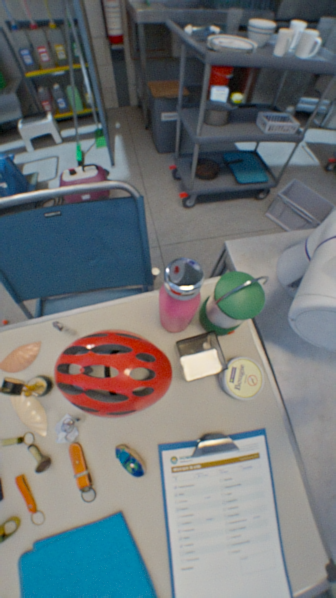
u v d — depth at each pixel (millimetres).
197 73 1926
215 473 335
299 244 517
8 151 1791
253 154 1530
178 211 1479
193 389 395
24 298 661
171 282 237
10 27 1304
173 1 1304
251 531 294
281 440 359
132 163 1688
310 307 290
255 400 388
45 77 1657
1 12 1258
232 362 366
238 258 583
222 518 304
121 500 317
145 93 1590
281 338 497
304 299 302
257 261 581
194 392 392
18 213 485
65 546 273
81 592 251
